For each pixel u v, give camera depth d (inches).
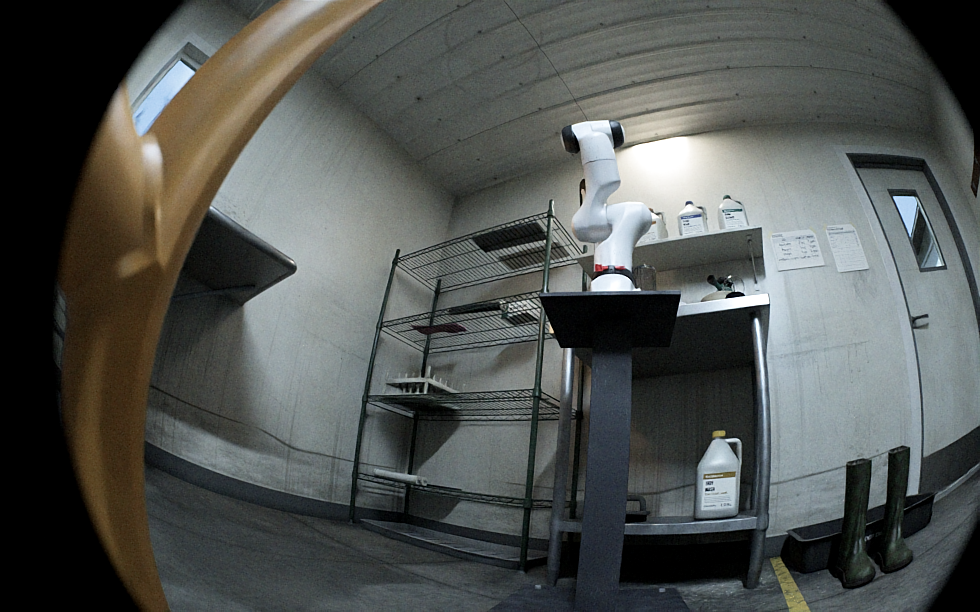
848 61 45.53
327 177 78.32
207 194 4.85
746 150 78.18
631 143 95.27
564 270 90.41
